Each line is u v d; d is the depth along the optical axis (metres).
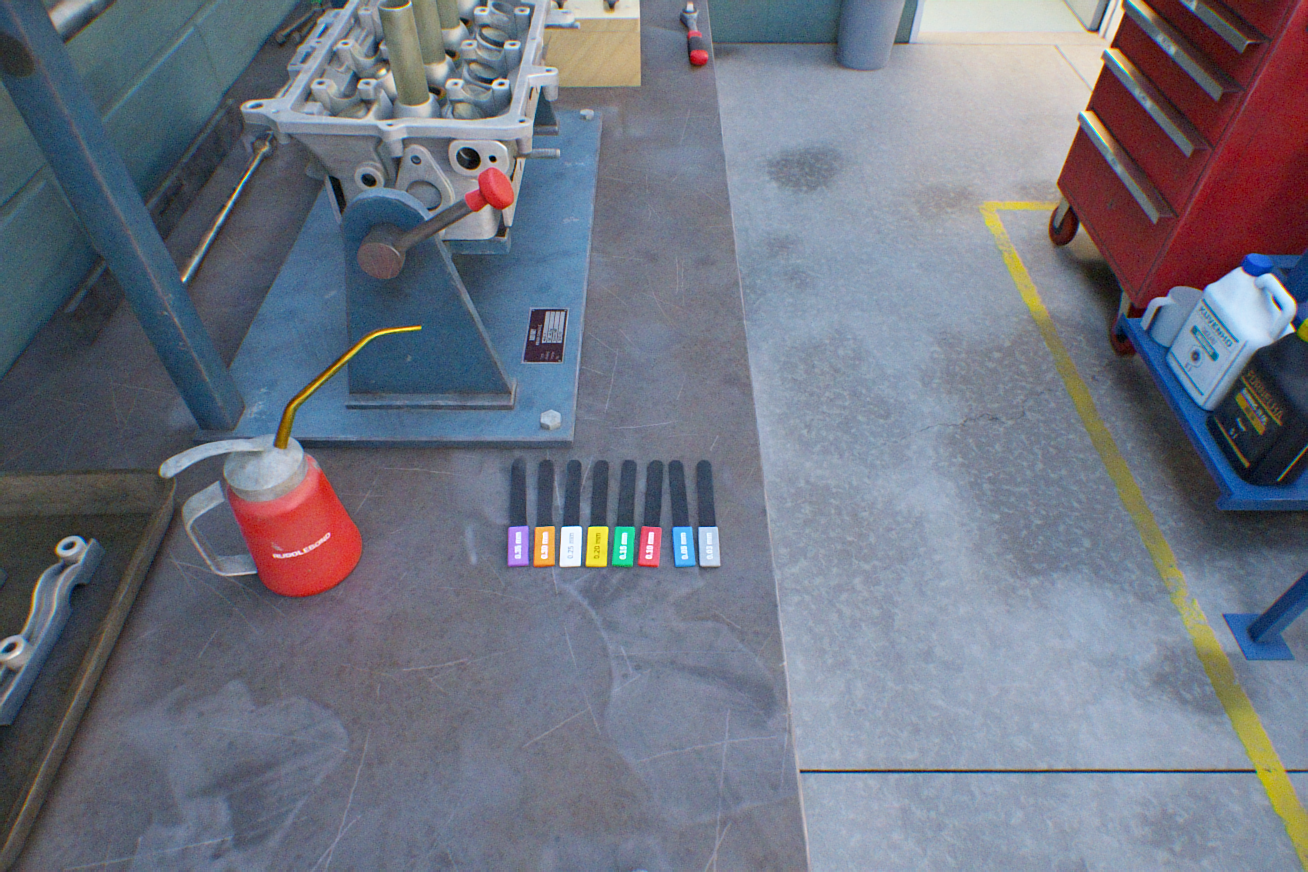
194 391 0.690
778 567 1.723
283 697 0.568
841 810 1.391
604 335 0.833
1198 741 1.475
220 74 1.190
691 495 0.692
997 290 2.376
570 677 0.580
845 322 2.273
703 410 0.761
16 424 0.743
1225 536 1.784
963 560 1.738
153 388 0.776
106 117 0.943
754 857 0.500
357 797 0.523
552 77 0.700
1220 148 1.763
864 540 1.771
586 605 0.619
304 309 0.839
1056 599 1.674
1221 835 1.367
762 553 0.652
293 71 0.727
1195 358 1.812
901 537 1.777
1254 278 1.701
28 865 0.495
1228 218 1.884
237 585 0.629
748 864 0.498
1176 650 1.598
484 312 0.837
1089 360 2.172
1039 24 3.723
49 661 0.583
